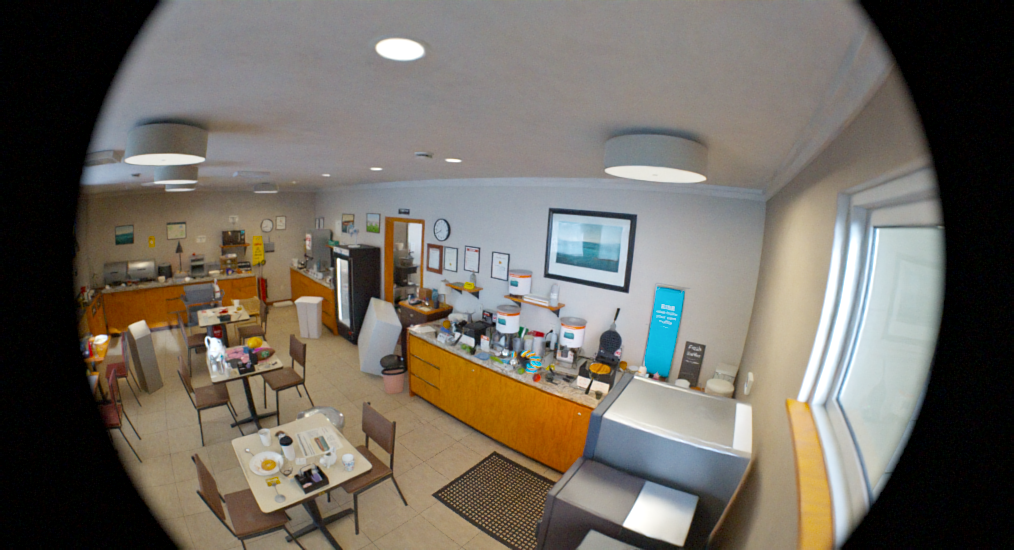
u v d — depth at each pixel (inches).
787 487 18.78
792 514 14.86
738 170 64.52
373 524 75.00
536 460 112.35
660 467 32.96
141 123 29.48
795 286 38.04
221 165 91.98
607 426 37.05
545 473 106.33
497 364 117.46
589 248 124.20
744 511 28.11
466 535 76.64
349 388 150.10
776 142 38.43
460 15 20.59
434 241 176.68
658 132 47.66
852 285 21.29
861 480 10.08
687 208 101.58
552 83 33.73
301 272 242.20
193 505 53.24
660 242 108.29
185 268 186.34
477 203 156.30
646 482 32.56
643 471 34.26
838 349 22.22
